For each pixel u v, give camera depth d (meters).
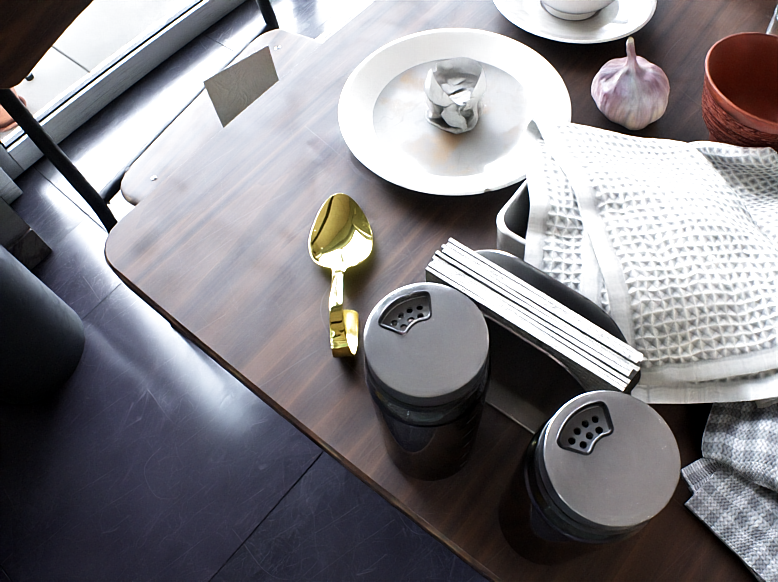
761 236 0.336
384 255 0.403
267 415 1.138
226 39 1.664
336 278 0.362
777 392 0.293
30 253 1.310
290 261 0.406
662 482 0.191
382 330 0.224
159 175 0.840
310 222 0.420
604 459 0.196
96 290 1.298
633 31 0.464
